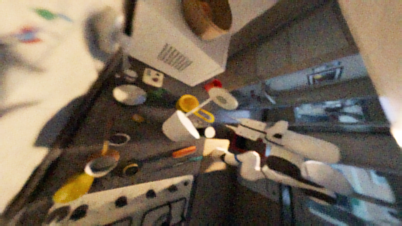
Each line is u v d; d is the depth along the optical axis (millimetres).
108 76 372
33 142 189
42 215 266
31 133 174
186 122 468
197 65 436
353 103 2665
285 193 1854
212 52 399
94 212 320
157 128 485
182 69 477
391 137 1507
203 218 1662
